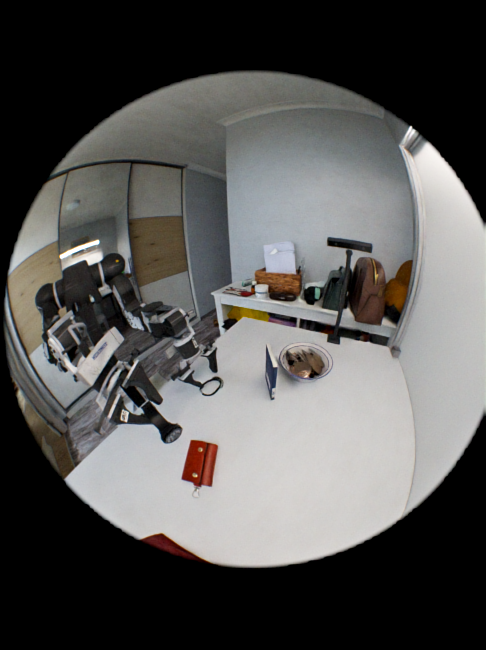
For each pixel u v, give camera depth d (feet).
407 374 1.152
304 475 0.644
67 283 0.695
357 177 1.745
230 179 3.014
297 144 1.833
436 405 0.456
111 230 3.058
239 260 4.104
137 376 0.641
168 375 4.666
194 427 1.033
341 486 0.477
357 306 2.036
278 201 2.881
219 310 3.643
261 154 2.321
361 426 0.891
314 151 1.802
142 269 4.806
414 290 1.180
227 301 3.399
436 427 0.319
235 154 2.524
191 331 1.277
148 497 0.343
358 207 2.127
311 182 2.313
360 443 0.754
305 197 2.569
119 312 4.189
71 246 1.879
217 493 0.537
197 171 4.966
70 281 0.726
